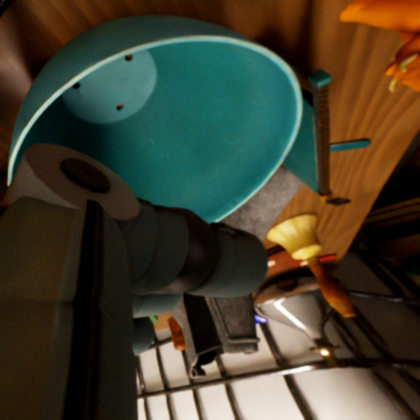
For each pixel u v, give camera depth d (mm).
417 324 950
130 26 132
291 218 445
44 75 157
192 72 214
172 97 246
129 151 283
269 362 849
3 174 351
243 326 319
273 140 173
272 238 484
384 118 288
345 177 367
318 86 158
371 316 892
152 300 69
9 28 218
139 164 279
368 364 701
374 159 340
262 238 343
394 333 875
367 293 903
